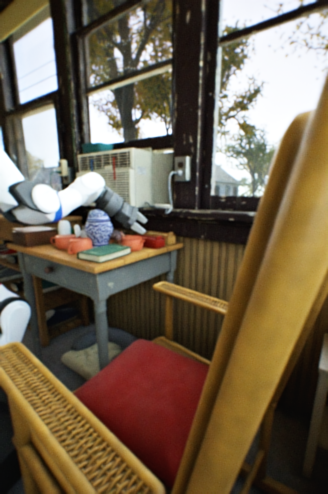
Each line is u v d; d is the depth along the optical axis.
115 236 1.260
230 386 0.159
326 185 0.106
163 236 1.253
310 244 0.115
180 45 1.130
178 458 0.496
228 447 0.168
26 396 0.443
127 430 0.540
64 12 1.514
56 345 1.621
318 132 0.106
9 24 1.890
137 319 1.659
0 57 2.059
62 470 0.332
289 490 0.786
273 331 0.133
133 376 0.660
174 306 1.447
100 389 0.620
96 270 0.866
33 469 0.541
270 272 0.129
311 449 0.846
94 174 0.882
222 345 0.192
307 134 0.112
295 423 1.085
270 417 0.765
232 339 0.186
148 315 1.590
